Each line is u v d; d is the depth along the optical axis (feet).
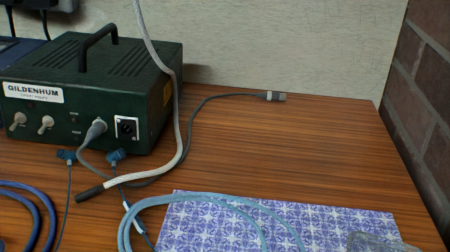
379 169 1.917
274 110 2.370
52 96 1.756
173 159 1.797
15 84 1.748
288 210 1.613
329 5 2.407
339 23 2.452
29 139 1.879
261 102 2.450
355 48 2.517
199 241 1.437
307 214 1.601
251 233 1.489
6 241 1.380
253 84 2.682
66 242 1.395
